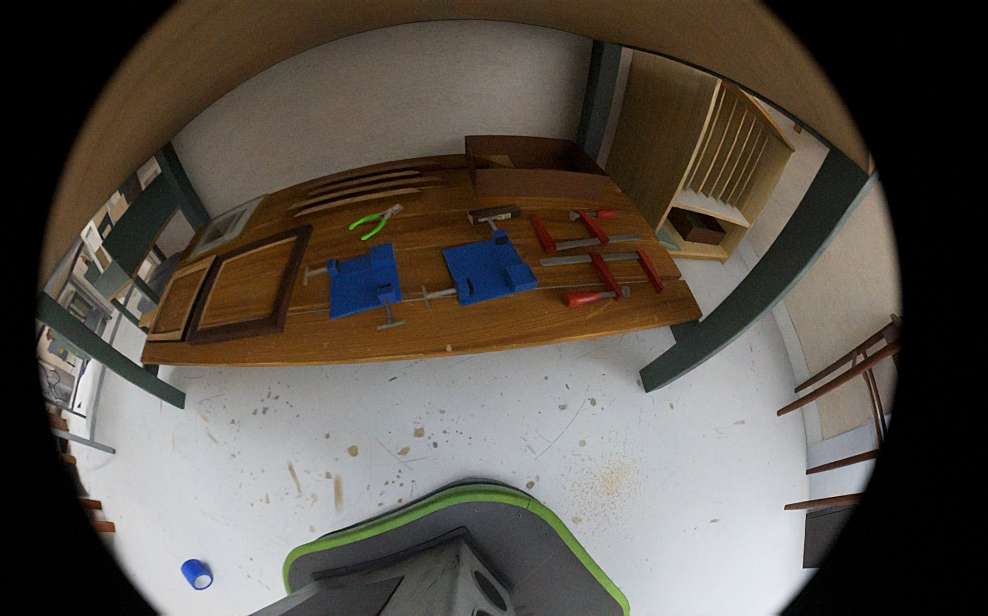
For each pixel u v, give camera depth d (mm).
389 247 469
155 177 335
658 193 626
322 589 133
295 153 682
